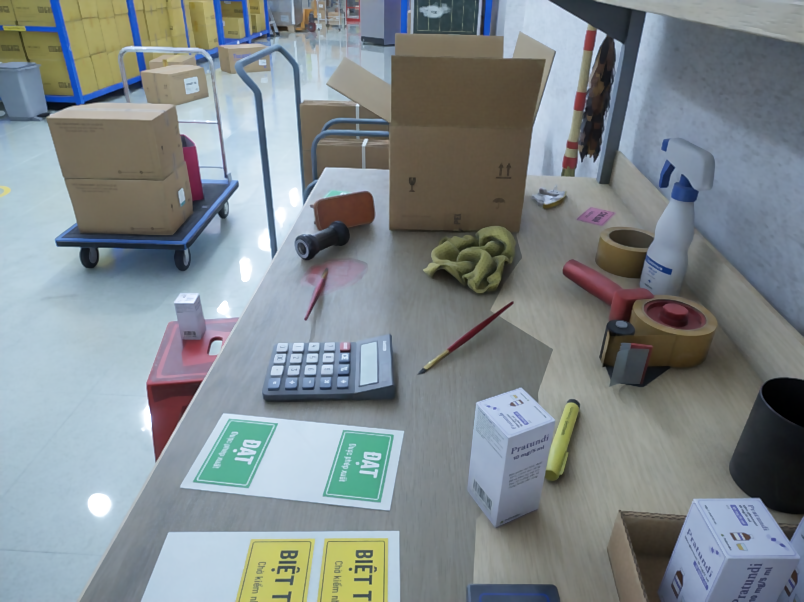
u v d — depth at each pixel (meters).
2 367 2.068
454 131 0.994
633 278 0.939
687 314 0.734
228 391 0.667
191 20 8.424
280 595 0.451
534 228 1.111
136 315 2.393
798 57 0.732
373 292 0.877
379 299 0.859
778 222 0.759
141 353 2.163
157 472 0.558
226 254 2.913
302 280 0.903
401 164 1.022
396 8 10.644
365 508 0.528
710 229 0.941
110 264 2.786
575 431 0.623
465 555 0.488
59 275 2.677
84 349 2.176
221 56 7.713
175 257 2.668
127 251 2.915
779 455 0.514
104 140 2.412
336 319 0.808
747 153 0.841
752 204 0.822
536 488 0.512
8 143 4.541
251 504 0.528
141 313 2.407
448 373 0.706
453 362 0.726
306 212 1.154
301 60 8.855
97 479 1.634
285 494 0.538
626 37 1.202
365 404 0.653
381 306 0.842
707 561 0.386
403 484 0.553
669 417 0.646
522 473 0.491
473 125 0.988
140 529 0.502
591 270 0.861
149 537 0.495
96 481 1.628
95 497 1.580
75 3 5.342
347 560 0.479
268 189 1.967
